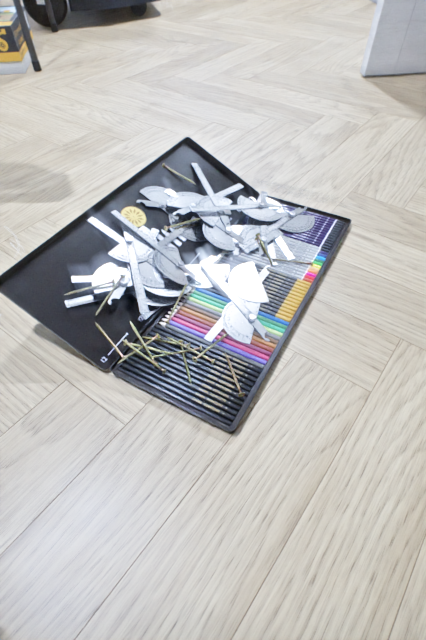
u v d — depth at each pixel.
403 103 1.169
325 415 0.501
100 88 1.268
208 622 0.362
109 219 0.658
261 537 0.409
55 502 0.433
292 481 0.447
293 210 0.786
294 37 1.644
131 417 0.501
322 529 0.413
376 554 0.397
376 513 0.423
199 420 0.498
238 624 0.361
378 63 1.283
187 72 1.363
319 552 0.399
